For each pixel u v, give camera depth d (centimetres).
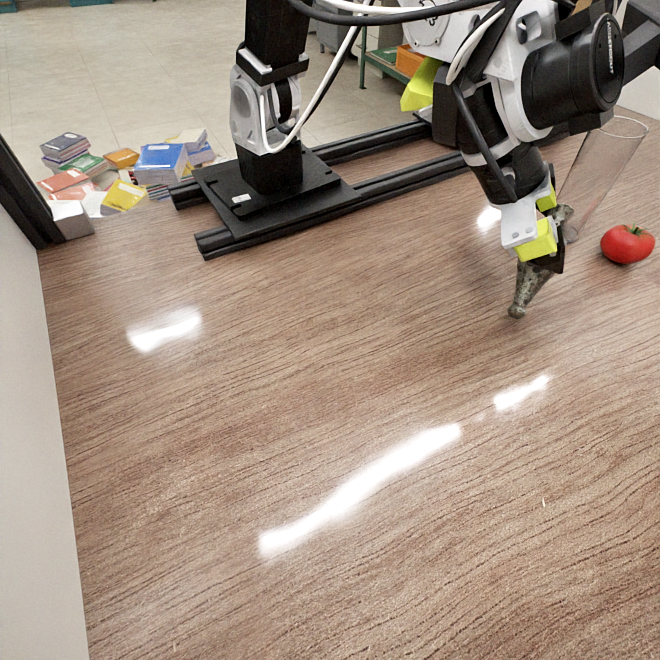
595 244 57.0
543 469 36.2
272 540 32.4
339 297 50.4
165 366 43.6
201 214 62.2
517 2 23.9
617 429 38.7
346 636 28.5
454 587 30.4
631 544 32.3
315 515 33.6
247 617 29.2
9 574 23.8
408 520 33.4
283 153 54.7
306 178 60.5
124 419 39.5
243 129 52.3
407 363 43.7
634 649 28.2
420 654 27.9
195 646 28.2
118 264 54.6
